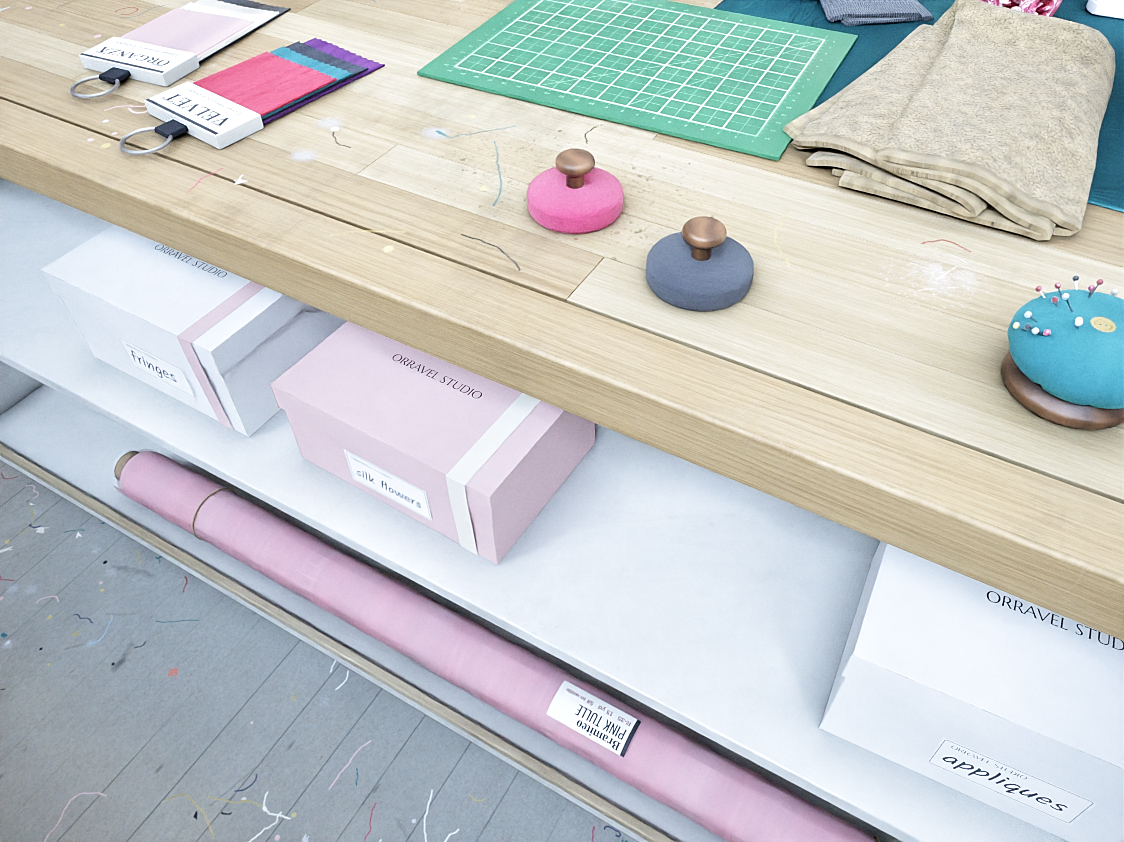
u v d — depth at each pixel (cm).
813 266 50.2
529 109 63.8
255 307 92.0
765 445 41.1
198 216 54.6
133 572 144.2
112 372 105.6
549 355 45.4
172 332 89.4
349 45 71.9
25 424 151.7
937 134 54.1
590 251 51.5
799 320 46.9
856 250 51.2
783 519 89.0
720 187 56.2
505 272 50.2
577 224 52.0
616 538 87.6
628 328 46.6
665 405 42.9
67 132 62.3
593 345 45.7
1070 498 38.3
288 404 87.5
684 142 60.2
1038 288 41.6
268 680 130.6
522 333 46.5
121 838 115.2
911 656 63.2
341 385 86.5
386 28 74.2
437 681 117.4
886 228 52.7
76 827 116.2
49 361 107.1
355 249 52.0
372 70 68.2
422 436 81.6
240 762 122.0
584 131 61.4
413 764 121.5
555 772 107.1
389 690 117.6
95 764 122.1
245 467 94.8
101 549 147.5
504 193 56.0
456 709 114.6
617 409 45.1
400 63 69.4
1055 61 60.6
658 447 45.4
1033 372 40.1
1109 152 58.4
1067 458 39.9
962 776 67.9
